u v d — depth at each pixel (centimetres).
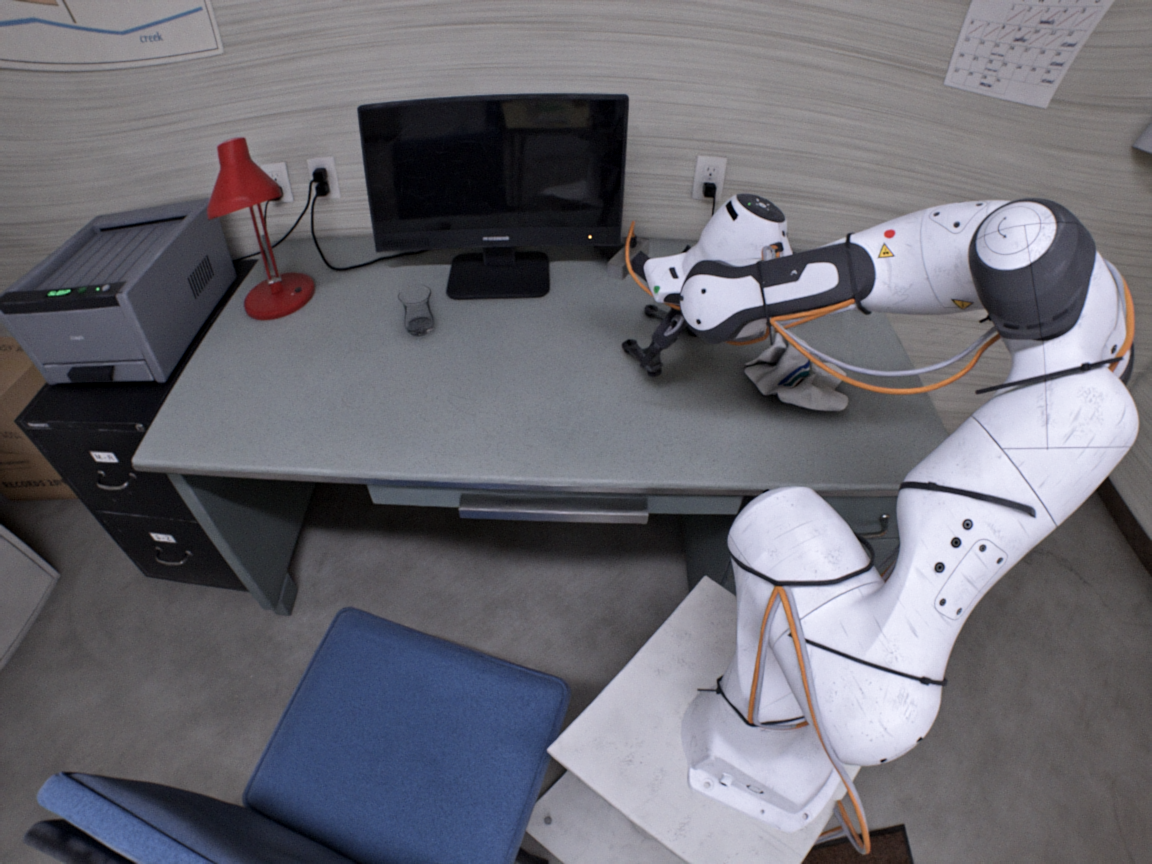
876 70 109.9
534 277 130.1
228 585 155.8
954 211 48.0
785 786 60.0
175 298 114.5
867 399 108.7
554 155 111.9
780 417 104.7
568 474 95.0
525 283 128.4
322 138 125.7
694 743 67.5
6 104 111.8
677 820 64.1
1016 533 35.4
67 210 132.1
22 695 128.8
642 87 118.5
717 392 108.5
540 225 121.9
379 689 97.4
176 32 102.1
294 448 97.0
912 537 39.4
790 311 61.3
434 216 118.8
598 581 166.0
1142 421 168.7
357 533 173.8
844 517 103.0
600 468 95.9
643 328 120.5
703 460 97.5
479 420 102.3
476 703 97.7
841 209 137.4
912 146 122.4
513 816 84.9
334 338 116.9
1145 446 167.4
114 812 44.8
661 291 80.5
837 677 40.2
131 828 44.0
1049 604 157.2
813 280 58.0
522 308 124.1
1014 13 96.6
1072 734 129.1
